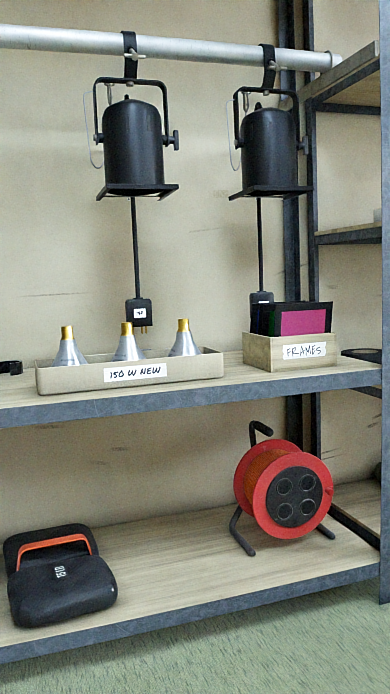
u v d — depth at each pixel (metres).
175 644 1.303
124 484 1.704
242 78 1.680
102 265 1.612
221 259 1.722
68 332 1.239
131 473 1.707
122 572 1.411
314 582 1.352
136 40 1.262
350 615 1.384
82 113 1.548
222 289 1.734
